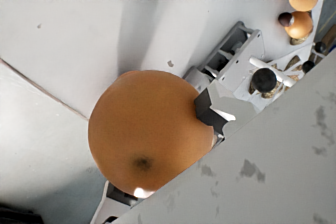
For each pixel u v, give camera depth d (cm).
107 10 23.4
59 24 20.8
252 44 39.2
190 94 11.1
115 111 9.9
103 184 187.2
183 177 6.9
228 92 10.7
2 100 90.6
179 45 34.4
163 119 9.7
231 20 39.4
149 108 9.7
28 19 18.5
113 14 24.2
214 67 44.5
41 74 22.5
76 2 20.6
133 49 29.0
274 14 48.8
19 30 18.5
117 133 9.7
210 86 10.3
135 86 10.4
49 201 152.1
